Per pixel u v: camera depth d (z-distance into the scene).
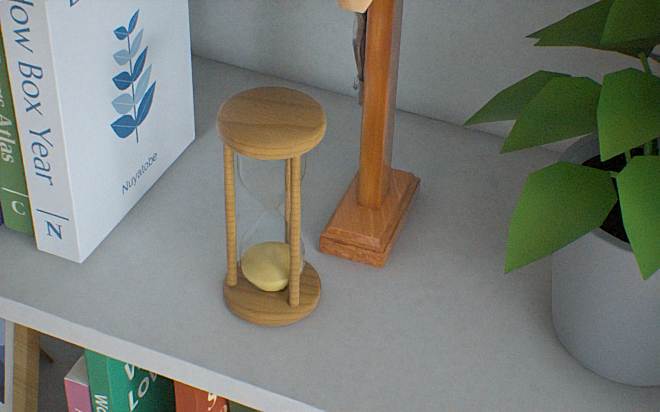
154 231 0.726
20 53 0.621
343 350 0.652
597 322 0.615
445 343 0.658
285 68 0.858
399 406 0.622
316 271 0.689
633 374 0.628
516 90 0.613
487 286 0.695
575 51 0.754
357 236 0.701
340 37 0.822
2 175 0.699
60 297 0.679
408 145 0.802
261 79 0.861
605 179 0.559
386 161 0.705
